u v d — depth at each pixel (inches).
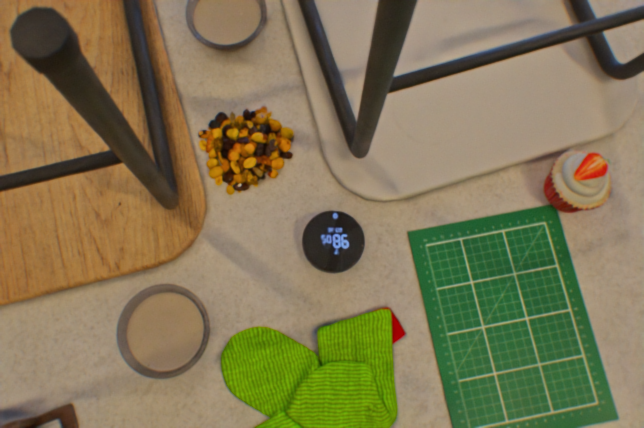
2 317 25.49
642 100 28.24
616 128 27.41
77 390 24.80
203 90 28.12
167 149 26.18
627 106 27.64
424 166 26.83
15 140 26.92
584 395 24.85
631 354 25.39
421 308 25.77
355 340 24.77
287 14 28.65
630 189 27.17
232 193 26.81
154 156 26.18
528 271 26.08
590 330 25.50
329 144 27.04
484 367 25.08
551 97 27.71
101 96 11.23
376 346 24.93
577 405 24.75
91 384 24.87
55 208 26.18
